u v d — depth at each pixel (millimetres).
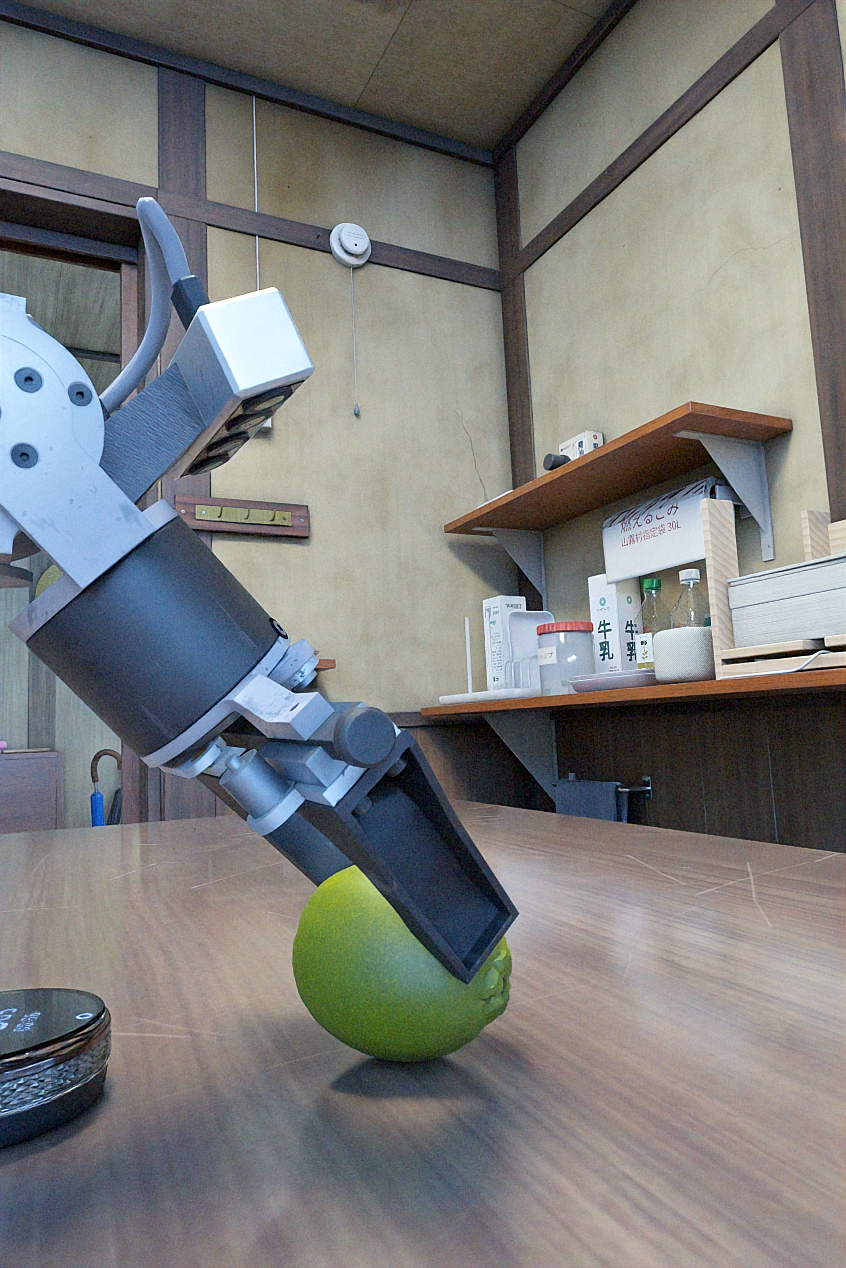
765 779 1433
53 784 3171
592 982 333
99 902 547
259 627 236
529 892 517
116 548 208
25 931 471
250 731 237
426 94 2036
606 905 471
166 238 239
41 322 3050
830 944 372
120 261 1899
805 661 1035
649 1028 281
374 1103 234
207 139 1902
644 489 1711
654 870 572
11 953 422
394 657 1948
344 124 2072
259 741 231
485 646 1971
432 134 2167
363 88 2007
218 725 234
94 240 1867
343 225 2009
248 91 1952
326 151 2039
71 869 697
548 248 2030
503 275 2207
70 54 1785
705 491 1426
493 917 247
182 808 1687
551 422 2015
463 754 1997
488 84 2013
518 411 2138
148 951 414
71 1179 200
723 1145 203
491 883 234
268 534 1831
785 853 616
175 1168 203
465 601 2054
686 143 1620
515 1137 211
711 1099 227
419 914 216
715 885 512
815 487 1351
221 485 1814
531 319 2098
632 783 1738
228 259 1888
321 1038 286
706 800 1553
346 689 1884
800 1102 223
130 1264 167
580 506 1824
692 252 1602
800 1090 230
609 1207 179
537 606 2050
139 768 1765
